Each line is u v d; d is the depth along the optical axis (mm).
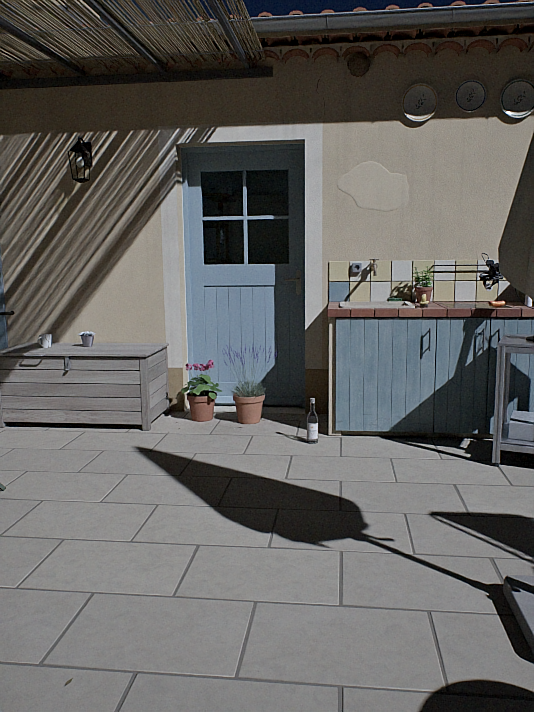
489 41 4133
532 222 1922
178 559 2500
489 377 3987
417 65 4310
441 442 4021
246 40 4311
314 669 1822
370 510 2958
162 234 4705
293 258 4827
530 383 3962
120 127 4616
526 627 1935
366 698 1700
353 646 1928
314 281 4627
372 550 2554
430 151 4389
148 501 3099
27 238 4834
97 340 4899
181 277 4799
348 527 2774
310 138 4469
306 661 1859
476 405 4024
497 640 1950
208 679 1785
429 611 2116
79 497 3159
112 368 4324
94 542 2657
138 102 4572
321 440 4098
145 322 4830
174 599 2205
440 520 2838
